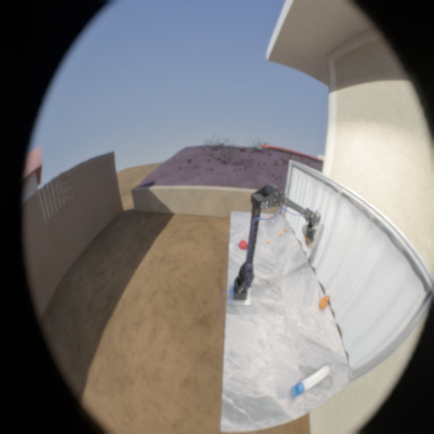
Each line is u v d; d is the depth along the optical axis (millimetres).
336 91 539
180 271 1847
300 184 1213
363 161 448
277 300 705
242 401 271
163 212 3303
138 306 1215
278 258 1012
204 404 540
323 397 175
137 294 1350
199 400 566
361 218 427
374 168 358
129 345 769
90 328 570
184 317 1279
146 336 951
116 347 654
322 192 832
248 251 571
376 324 181
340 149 674
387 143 210
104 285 1213
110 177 2550
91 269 1296
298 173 1251
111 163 2496
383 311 164
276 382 327
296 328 539
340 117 592
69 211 1057
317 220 703
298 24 297
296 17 239
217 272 1911
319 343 428
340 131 633
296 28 347
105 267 1488
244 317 625
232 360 435
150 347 868
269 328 565
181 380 694
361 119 378
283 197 506
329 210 735
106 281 1287
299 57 695
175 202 3167
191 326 1205
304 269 899
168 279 1689
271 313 638
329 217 738
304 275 850
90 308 779
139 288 1436
